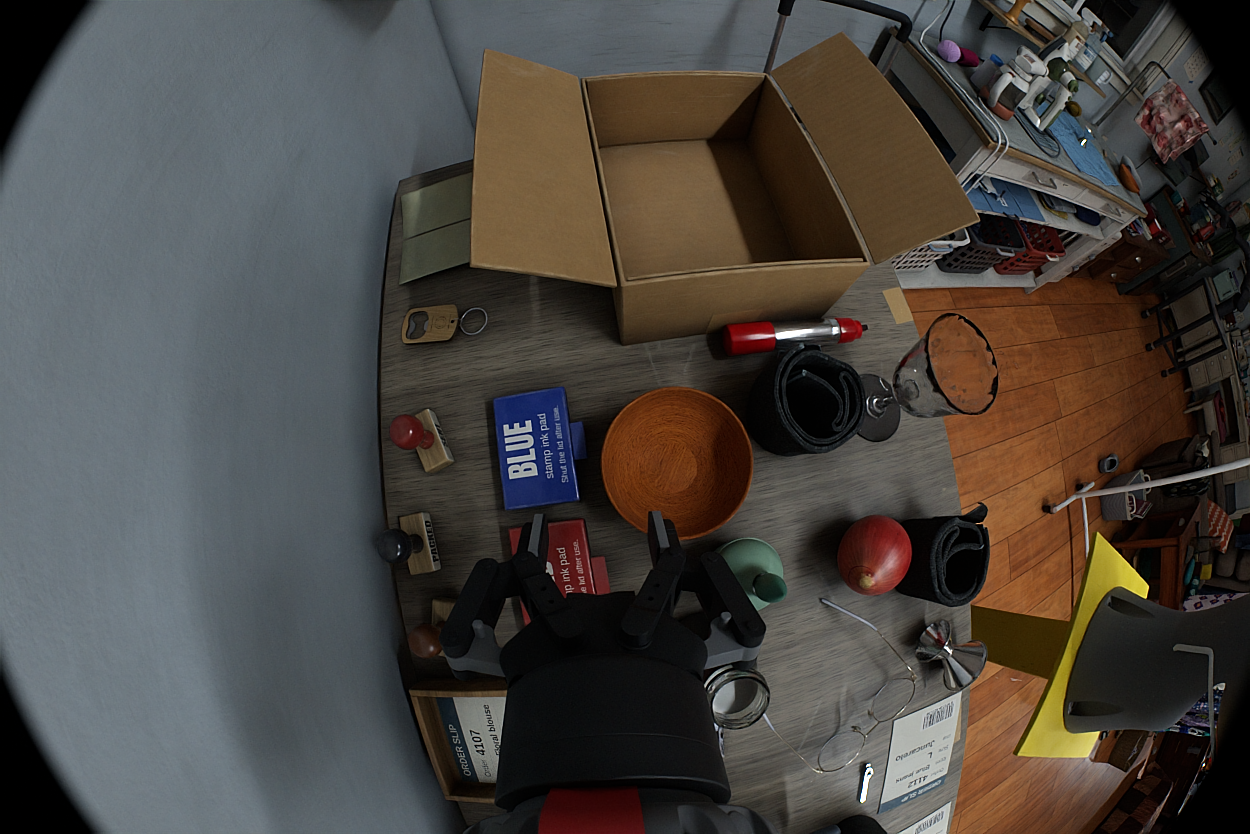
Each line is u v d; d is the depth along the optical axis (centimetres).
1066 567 114.9
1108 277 132.5
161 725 7.1
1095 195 63.3
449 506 36.9
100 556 7.4
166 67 7.8
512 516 36.8
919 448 38.4
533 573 19.1
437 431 36.4
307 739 17.7
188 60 9.4
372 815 19.4
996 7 44.0
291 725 17.0
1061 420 130.4
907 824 27.5
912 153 26.5
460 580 35.4
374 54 37.1
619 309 34.4
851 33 71.3
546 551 23.3
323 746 18.9
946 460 38.1
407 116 51.2
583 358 40.1
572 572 33.8
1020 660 42.4
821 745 31.5
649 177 44.8
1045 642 39.1
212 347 18.2
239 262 20.6
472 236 23.5
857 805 29.2
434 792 29.3
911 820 27.6
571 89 33.5
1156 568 88.1
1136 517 106.9
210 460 17.4
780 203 42.8
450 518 36.6
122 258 9.7
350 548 31.8
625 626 15.3
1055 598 112.0
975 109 54.8
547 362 40.0
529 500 35.1
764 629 15.7
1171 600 57.3
